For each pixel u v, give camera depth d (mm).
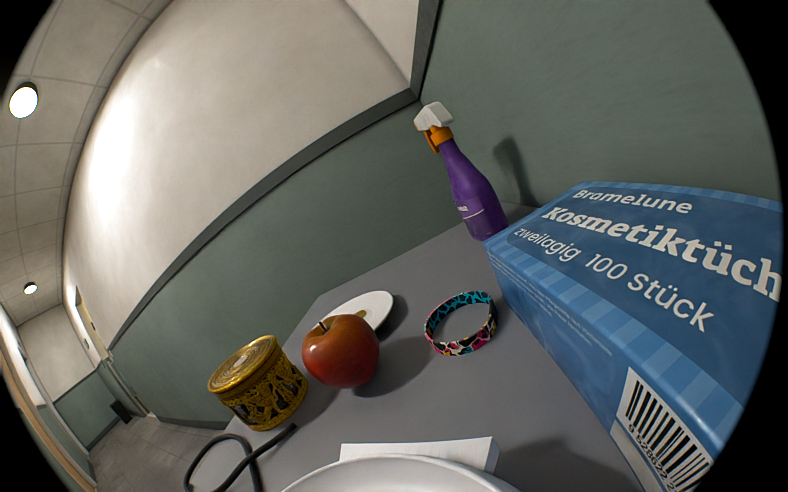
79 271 1052
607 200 105
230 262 793
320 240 745
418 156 670
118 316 1024
